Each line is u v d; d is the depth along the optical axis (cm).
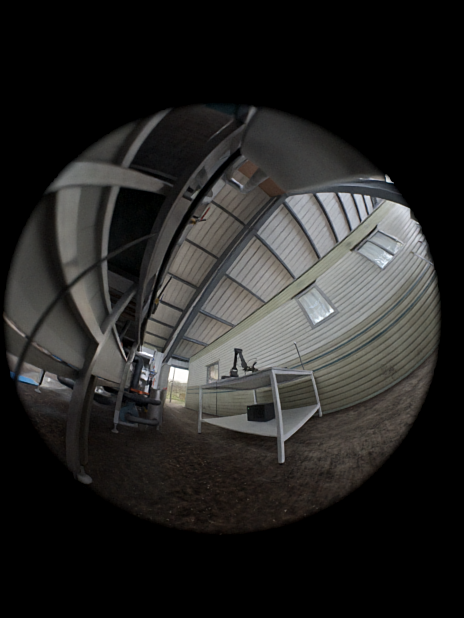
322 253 413.3
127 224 31.8
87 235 9.8
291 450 41.3
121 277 48.9
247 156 6.8
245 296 524.2
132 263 48.7
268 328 267.1
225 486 16.9
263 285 497.6
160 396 122.2
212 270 512.0
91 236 11.1
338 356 115.9
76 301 12.0
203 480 21.1
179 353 701.8
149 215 31.6
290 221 319.5
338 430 36.5
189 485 15.8
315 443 37.1
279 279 488.4
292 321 216.7
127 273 52.2
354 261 114.8
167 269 99.7
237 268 431.7
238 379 98.6
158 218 28.1
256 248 387.8
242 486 16.2
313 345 160.8
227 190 282.9
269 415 94.9
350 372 89.6
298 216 300.3
